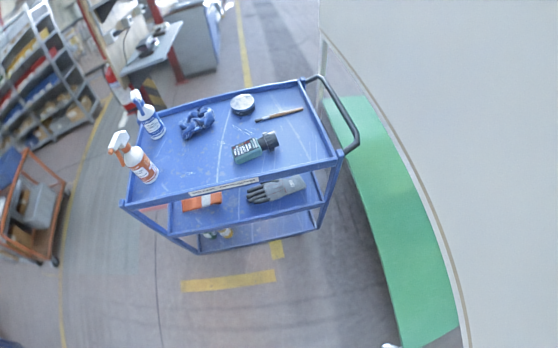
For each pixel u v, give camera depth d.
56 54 1.352
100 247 1.359
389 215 1.201
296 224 1.298
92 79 3.013
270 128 0.781
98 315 1.057
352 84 2.220
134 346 0.976
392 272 1.027
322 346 1.026
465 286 0.400
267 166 0.696
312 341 1.048
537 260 0.187
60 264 1.236
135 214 0.669
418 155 0.596
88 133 2.120
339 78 2.282
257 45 2.803
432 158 0.531
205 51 2.181
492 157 0.316
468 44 0.297
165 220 1.490
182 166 0.713
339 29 0.931
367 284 1.208
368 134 1.530
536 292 0.169
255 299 1.201
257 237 1.265
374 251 1.316
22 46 0.996
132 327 1.052
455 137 0.424
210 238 1.228
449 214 0.480
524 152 0.228
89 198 1.609
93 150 1.942
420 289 0.955
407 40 0.499
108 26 0.815
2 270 0.997
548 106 0.152
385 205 1.236
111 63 0.908
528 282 0.198
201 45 2.103
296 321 1.120
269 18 3.453
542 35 0.109
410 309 0.905
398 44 0.547
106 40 0.811
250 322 1.124
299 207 0.932
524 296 0.199
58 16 4.074
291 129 0.774
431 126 0.509
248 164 0.703
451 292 0.910
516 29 0.161
